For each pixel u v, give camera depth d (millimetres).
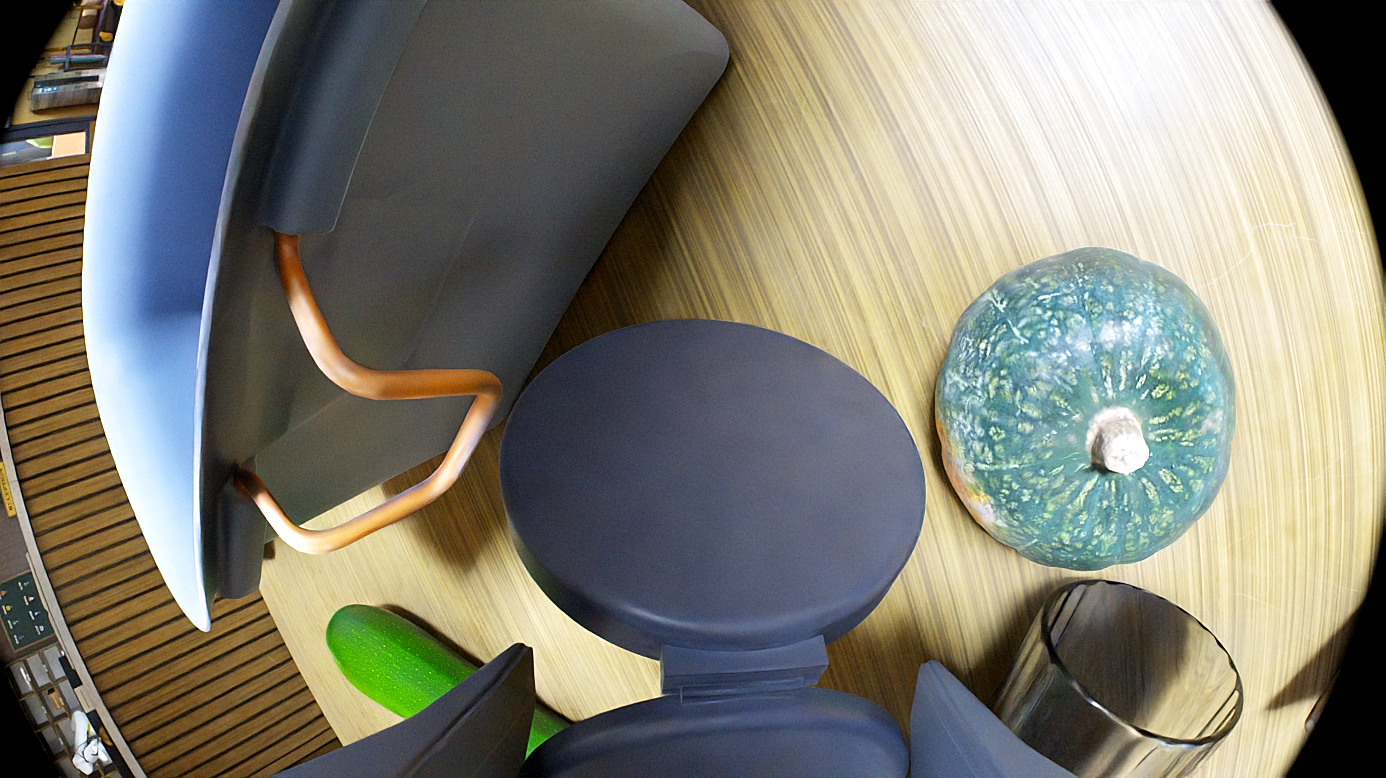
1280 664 112
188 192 148
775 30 156
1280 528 111
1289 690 110
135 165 127
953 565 168
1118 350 94
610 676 251
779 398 98
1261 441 113
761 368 103
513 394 225
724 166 175
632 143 160
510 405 231
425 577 305
